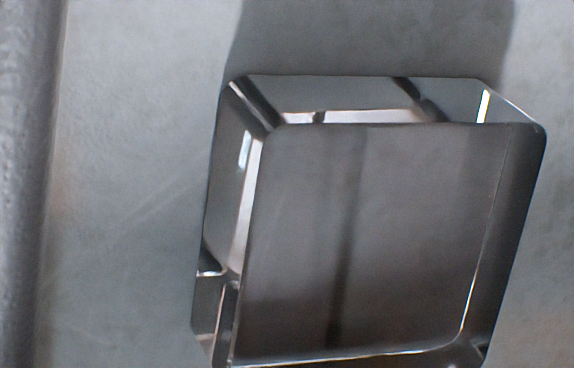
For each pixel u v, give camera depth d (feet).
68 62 0.508
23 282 0.486
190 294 0.597
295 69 0.555
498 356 0.714
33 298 0.496
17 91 0.443
